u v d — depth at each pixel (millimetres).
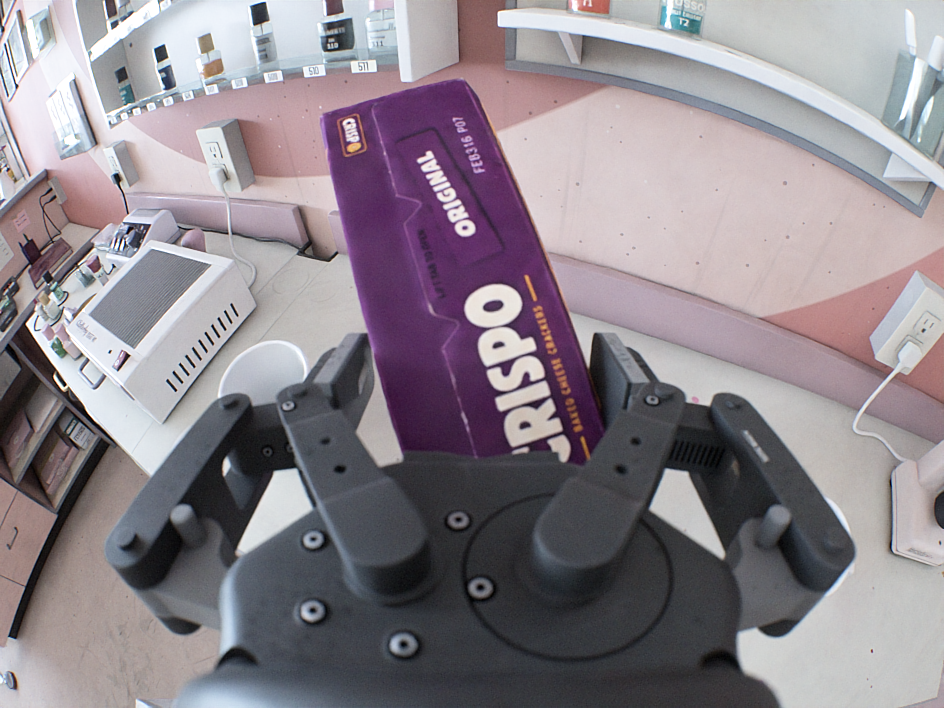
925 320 240
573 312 495
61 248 910
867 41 132
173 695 723
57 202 1012
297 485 364
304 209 573
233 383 323
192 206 638
